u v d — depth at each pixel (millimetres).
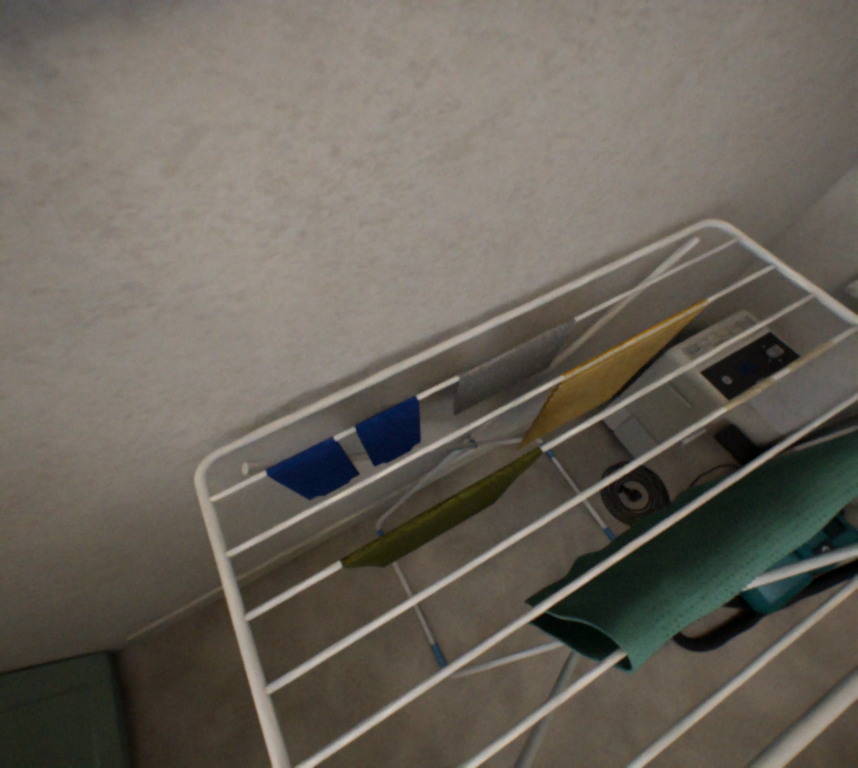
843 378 1054
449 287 472
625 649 355
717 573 386
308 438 617
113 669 1101
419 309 479
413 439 615
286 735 1036
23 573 523
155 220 251
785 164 668
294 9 202
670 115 416
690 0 314
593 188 454
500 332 650
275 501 773
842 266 951
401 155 299
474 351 660
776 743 330
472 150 328
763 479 551
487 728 1034
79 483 428
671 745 1010
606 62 322
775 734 1016
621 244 607
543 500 1307
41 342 279
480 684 1078
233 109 224
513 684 1077
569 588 386
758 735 1016
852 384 1042
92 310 278
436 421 864
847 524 1044
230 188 257
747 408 1334
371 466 896
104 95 193
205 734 1041
